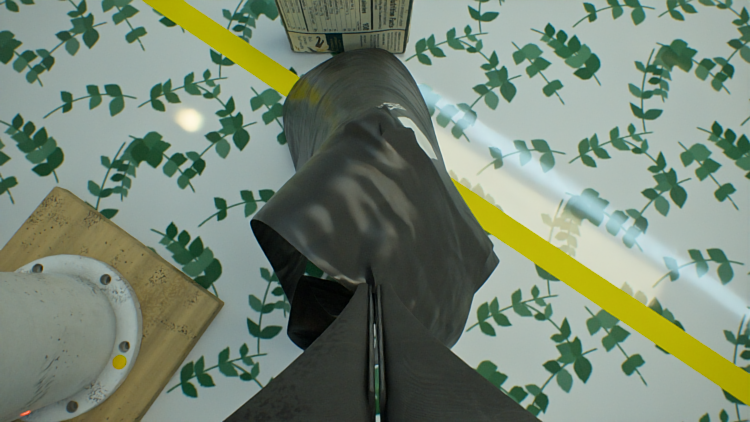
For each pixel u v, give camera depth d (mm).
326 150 165
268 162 392
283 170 390
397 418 79
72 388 307
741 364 364
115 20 416
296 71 408
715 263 379
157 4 419
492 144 397
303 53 412
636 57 415
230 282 372
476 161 394
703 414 356
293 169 391
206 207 383
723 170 395
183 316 349
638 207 388
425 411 78
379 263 142
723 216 387
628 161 396
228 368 359
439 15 421
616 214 386
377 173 157
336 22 359
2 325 235
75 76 405
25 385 252
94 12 417
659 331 368
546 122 402
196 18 417
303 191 152
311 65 410
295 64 410
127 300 341
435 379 87
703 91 409
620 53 415
